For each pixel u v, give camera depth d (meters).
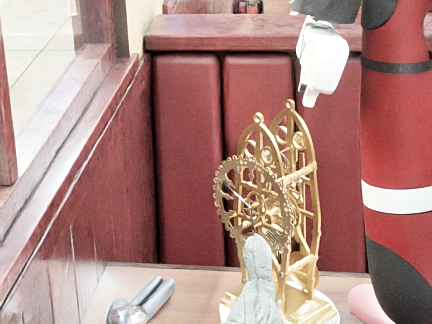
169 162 2.647
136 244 2.503
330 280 2.132
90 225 2.110
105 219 2.222
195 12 3.211
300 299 2.001
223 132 2.635
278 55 2.526
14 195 1.778
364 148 1.432
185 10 3.014
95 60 2.291
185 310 2.072
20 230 1.749
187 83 2.580
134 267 2.227
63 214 1.906
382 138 1.401
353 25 2.504
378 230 1.440
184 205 2.672
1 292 1.605
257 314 1.662
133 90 2.414
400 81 1.372
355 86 2.500
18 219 1.783
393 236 1.427
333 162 2.563
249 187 1.921
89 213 2.101
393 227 1.424
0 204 1.727
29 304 1.756
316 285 2.028
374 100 1.398
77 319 2.032
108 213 2.245
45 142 1.936
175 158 2.641
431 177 1.405
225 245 2.704
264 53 2.539
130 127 2.424
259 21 2.575
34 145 1.922
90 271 2.116
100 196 2.180
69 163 1.962
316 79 1.759
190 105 2.594
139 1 2.523
